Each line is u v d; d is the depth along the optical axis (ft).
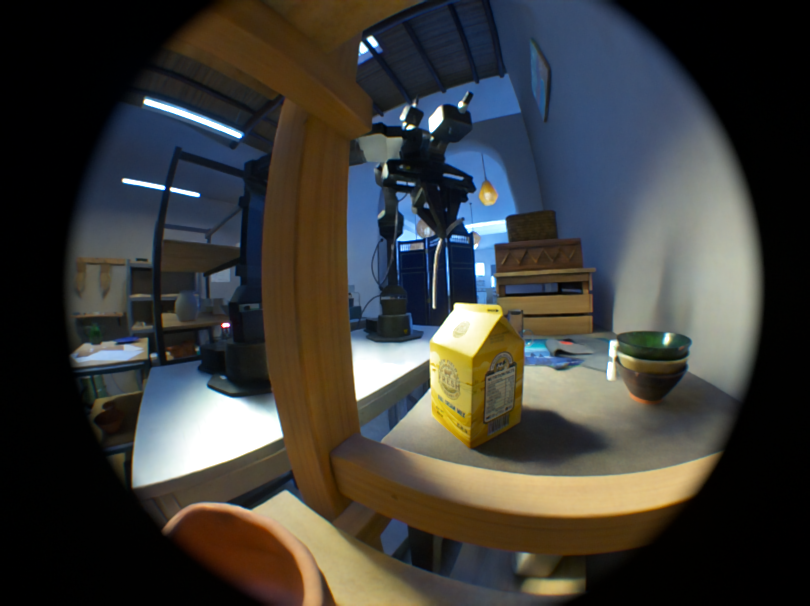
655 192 0.915
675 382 0.470
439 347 0.772
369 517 0.361
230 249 2.624
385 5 0.204
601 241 2.013
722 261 0.430
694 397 0.440
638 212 1.184
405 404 4.421
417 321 9.204
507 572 0.833
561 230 3.851
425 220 0.956
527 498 0.235
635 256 1.322
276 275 0.392
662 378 0.495
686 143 0.493
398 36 4.868
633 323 1.381
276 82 0.262
